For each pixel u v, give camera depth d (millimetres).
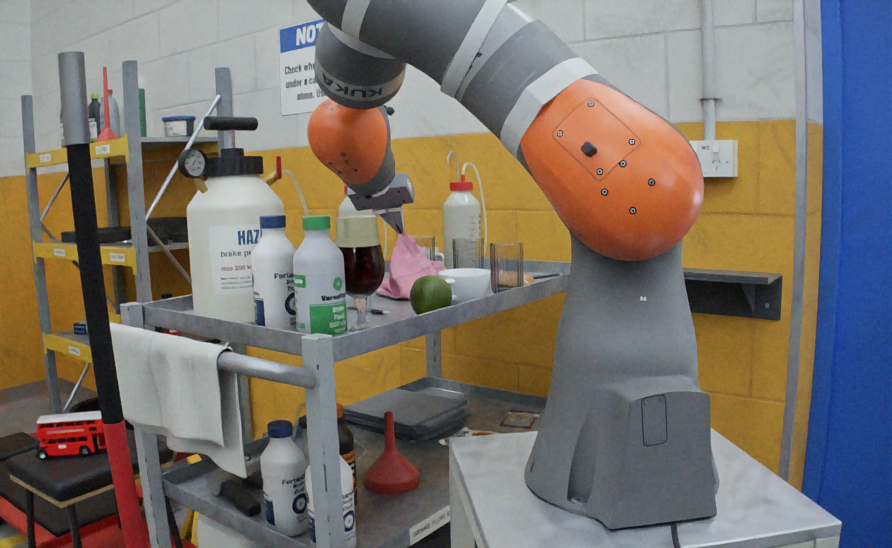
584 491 808
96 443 1778
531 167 774
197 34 2551
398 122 2024
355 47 951
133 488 980
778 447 1490
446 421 1614
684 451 734
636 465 731
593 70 762
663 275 830
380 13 788
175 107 2693
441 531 1775
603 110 718
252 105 2406
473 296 1278
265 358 2549
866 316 1605
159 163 2812
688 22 1483
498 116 788
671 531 713
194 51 2574
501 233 1866
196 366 947
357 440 1573
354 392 2289
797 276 1420
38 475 1628
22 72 3465
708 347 1565
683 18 1489
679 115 1531
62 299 3573
